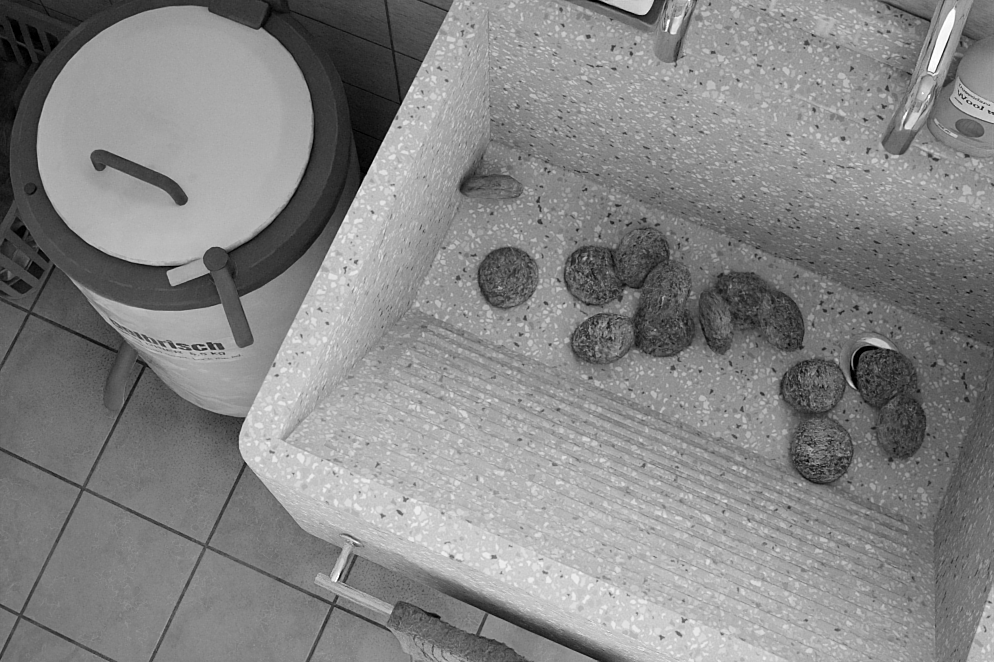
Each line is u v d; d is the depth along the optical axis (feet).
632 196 4.960
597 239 4.935
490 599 4.256
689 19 3.292
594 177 4.950
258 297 5.059
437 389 4.400
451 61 4.110
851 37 4.052
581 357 4.729
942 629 4.001
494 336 4.840
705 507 4.297
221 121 4.941
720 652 3.646
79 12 6.693
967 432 4.725
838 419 4.756
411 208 4.249
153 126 4.933
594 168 4.880
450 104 4.187
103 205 4.863
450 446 4.114
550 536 3.863
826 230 4.549
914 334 4.838
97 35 5.079
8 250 6.697
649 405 4.772
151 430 6.735
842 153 4.041
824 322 4.850
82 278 4.889
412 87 4.087
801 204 4.456
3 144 6.725
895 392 4.709
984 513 4.077
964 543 4.163
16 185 4.982
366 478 3.776
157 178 4.739
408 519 3.744
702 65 4.105
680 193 4.769
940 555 4.397
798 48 4.119
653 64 4.106
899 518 4.636
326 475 3.777
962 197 3.991
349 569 6.553
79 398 6.779
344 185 5.063
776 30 4.135
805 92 4.080
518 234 4.941
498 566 3.710
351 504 3.755
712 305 4.668
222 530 6.603
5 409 6.764
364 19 5.493
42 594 6.519
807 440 4.655
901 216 4.237
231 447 6.712
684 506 4.239
